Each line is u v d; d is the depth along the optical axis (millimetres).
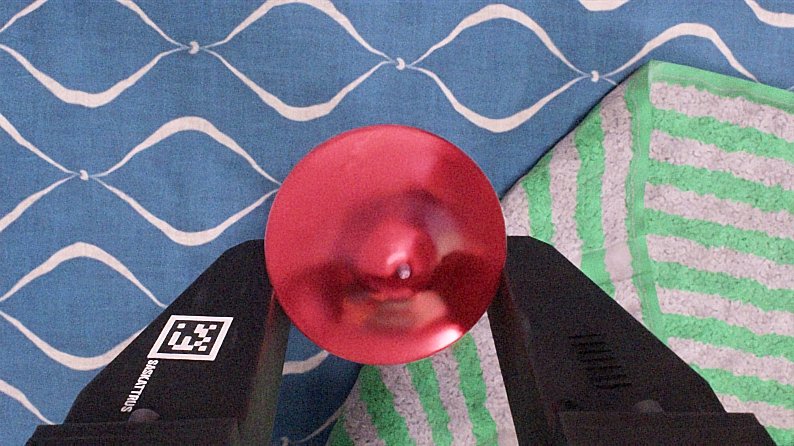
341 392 293
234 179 279
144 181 275
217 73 273
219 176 278
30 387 280
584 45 288
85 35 266
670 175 294
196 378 134
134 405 128
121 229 276
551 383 132
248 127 277
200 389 132
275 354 161
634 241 291
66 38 266
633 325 148
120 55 269
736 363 308
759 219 301
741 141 296
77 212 274
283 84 276
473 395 290
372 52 279
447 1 280
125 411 127
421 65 281
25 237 273
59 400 282
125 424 115
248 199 280
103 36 267
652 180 294
